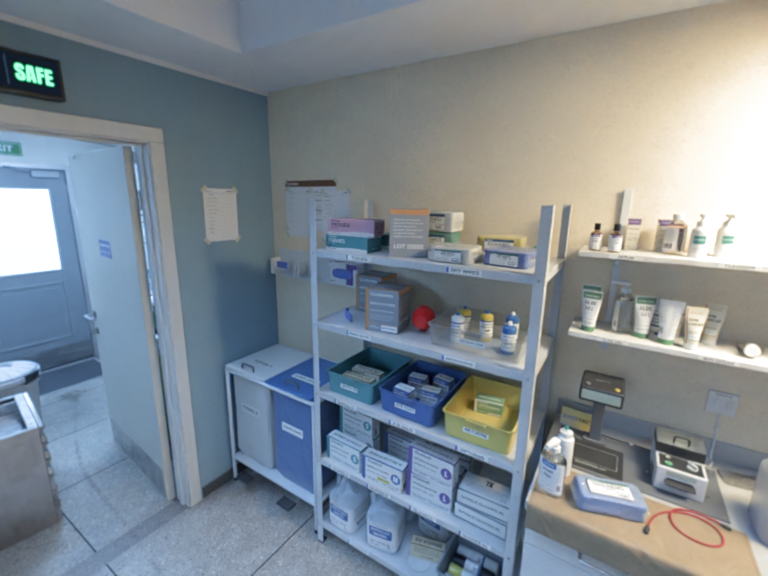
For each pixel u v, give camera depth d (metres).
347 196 2.130
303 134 2.227
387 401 1.656
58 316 3.961
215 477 2.383
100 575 1.840
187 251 2.035
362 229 1.591
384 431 2.156
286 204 2.404
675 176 1.334
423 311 1.609
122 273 2.116
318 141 2.176
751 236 1.254
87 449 2.740
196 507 2.249
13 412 2.264
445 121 1.749
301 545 2.015
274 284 2.582
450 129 1.743
